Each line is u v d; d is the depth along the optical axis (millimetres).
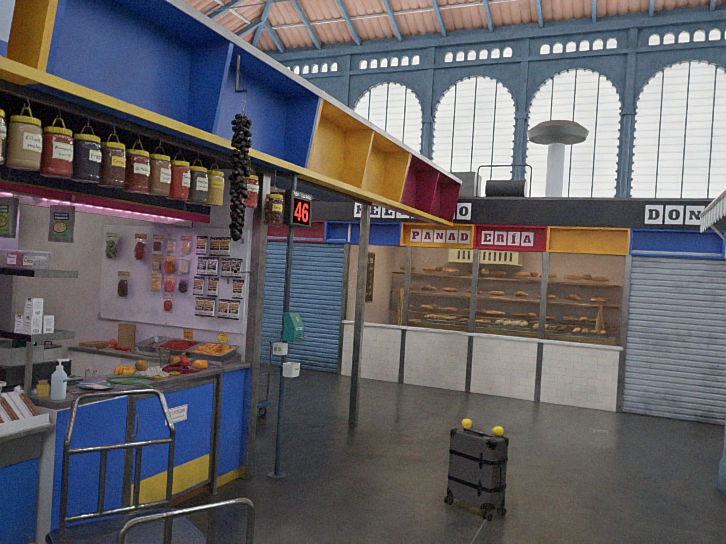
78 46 3082
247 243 4732
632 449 6293
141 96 3492
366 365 9552
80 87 2858
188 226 4905
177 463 4053
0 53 2484
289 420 6636
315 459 5337
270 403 6779
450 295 10926
